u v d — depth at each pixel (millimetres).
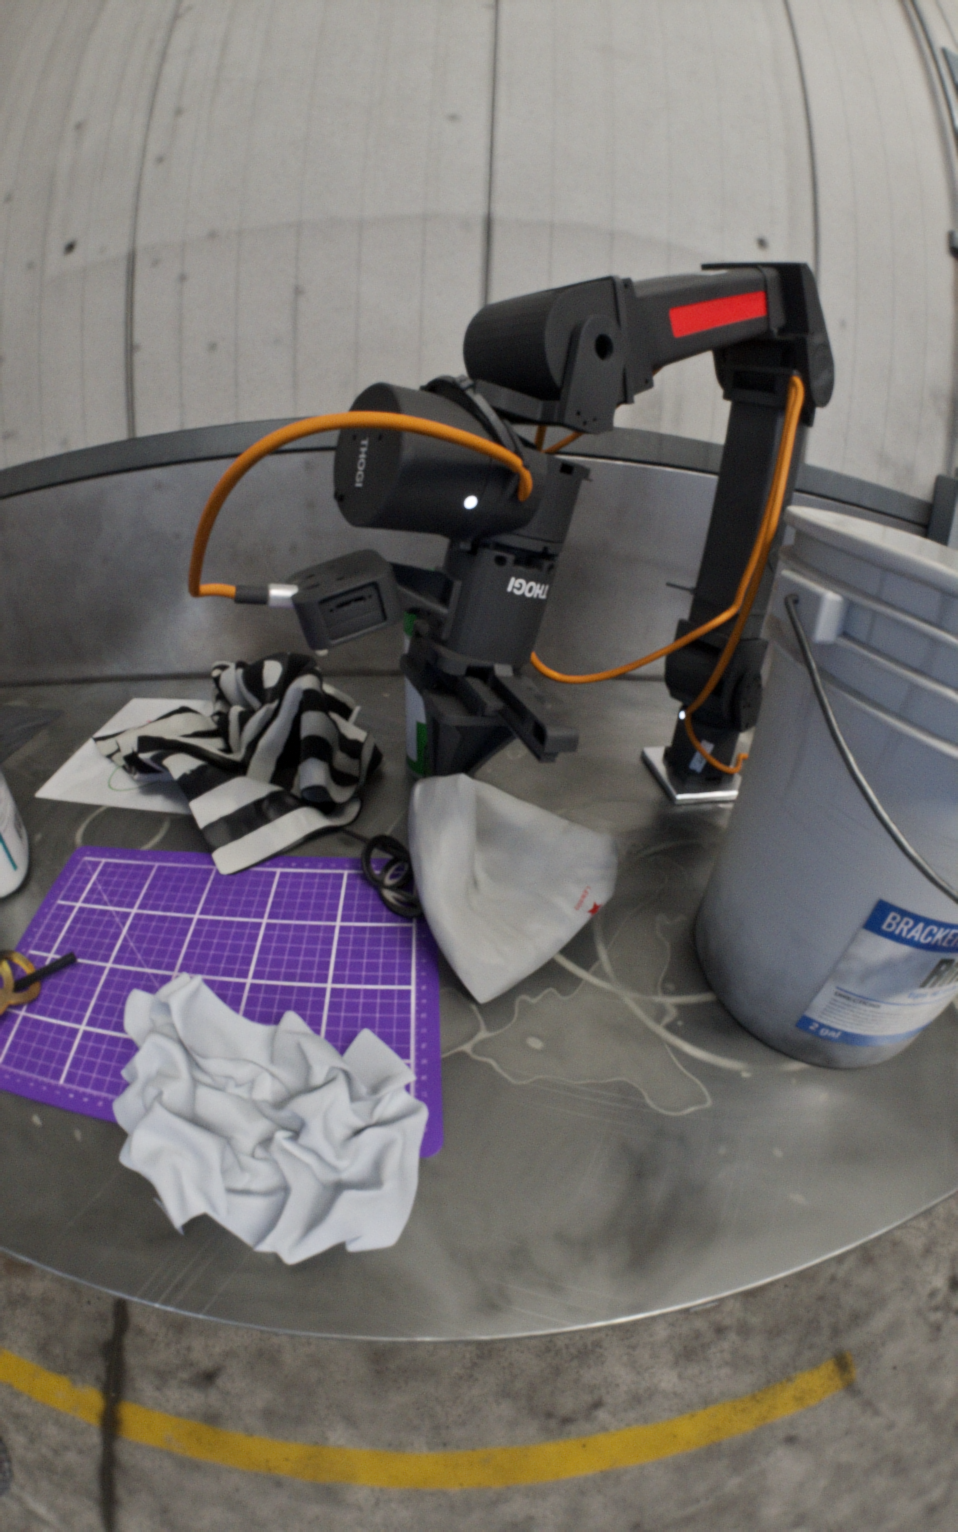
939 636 152
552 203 423
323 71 303
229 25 228
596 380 214
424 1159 231
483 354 229
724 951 305
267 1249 167
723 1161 222
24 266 380
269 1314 154
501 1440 449
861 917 215
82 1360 437
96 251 396
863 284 442
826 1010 242
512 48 294
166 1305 146
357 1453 411
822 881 229
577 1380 551
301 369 516
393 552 634
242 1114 229
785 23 198
